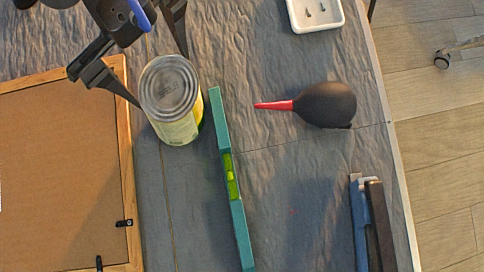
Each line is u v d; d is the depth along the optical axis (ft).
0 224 1.884
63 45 2.131
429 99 5.129
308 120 1.914
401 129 5.050
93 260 1.846
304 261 1.875
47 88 2.032
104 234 1.871
